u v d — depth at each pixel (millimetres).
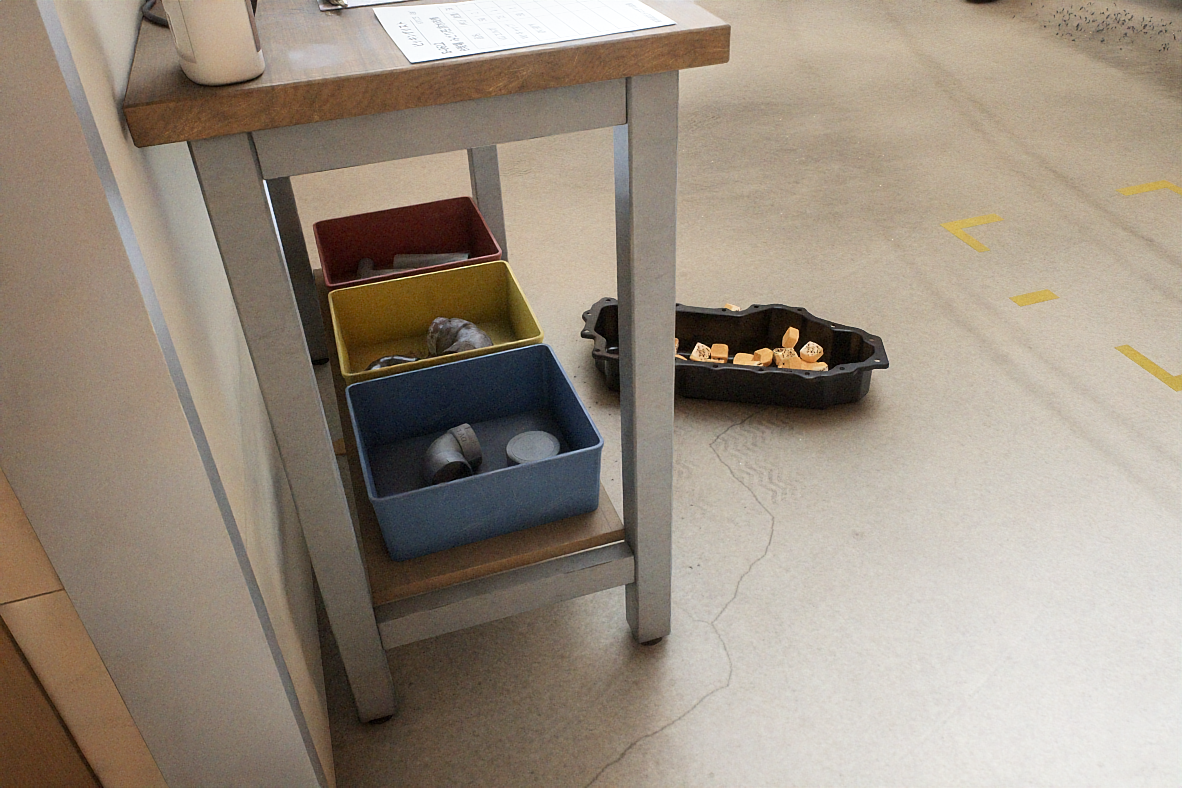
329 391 1664
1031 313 1780
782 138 2512
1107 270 1897
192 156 703
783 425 1540
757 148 2464
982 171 2297
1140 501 1368
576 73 725
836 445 1494
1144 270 1891
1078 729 1078
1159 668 1139
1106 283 1857
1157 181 2215
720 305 1846
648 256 871
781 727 1094
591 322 1654
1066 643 1173
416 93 696
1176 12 3289
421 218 1611
